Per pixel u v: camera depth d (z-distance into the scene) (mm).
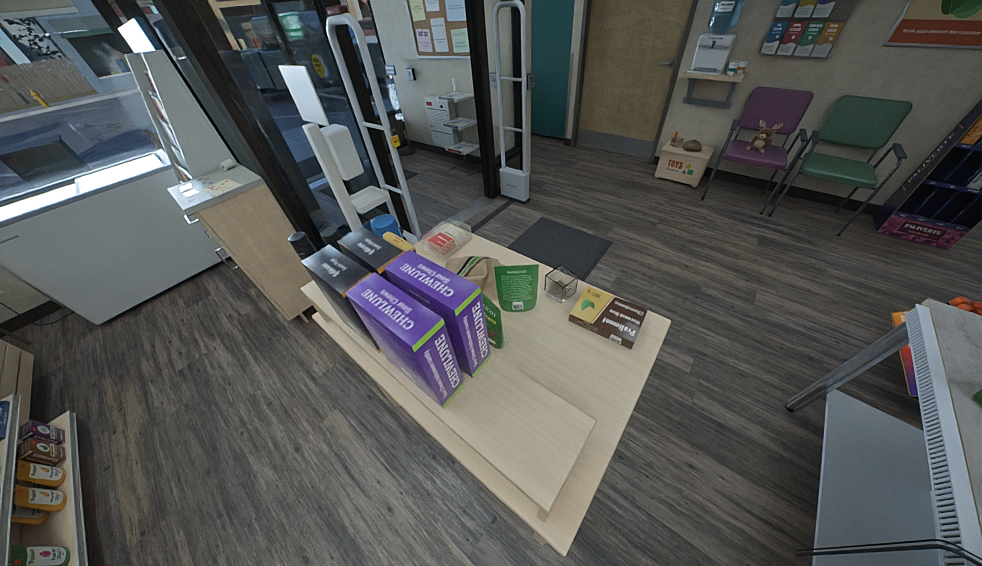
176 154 1766
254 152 1325
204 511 1203
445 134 3549
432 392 544
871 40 1944
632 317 864
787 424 1319
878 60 1974
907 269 1965
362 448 1371
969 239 2150
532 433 540
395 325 452
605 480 1222
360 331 666
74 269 1818
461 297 487
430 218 2813
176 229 2163
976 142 1803
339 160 1050
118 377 1718
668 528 1089
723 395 1442
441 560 1065
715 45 2344
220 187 1381
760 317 1763
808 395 1251
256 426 1467
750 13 2235
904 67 1920
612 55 3057
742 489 1157
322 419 1480
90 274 1885
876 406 1339
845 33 1999
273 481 1281
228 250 1445
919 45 1824
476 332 558
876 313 1720
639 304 1903
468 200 3016
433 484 1250
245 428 1461
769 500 1122
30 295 2066
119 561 1085
